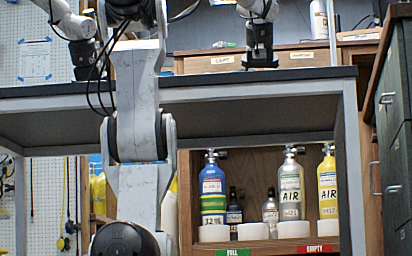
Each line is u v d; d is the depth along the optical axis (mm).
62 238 5668
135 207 2297
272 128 3204
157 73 2464
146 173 2358
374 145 3562
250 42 2812
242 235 3655
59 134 3170
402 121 2270
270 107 2848
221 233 3662
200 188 3731
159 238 2136
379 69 2789
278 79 2494
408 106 2236
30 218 5805
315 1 3890
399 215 2463
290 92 2494
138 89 2382
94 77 2842
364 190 3575
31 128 3043
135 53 2390
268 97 2704
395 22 2309
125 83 2385
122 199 2314
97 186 7345
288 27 8151
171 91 2532
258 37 2789
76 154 3385
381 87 2824
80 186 5809
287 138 3305
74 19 2763
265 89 2503
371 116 3545
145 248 1962
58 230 5766
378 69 2788
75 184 5808
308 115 2996
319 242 3562
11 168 5881
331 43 3053
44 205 5808
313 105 2841
